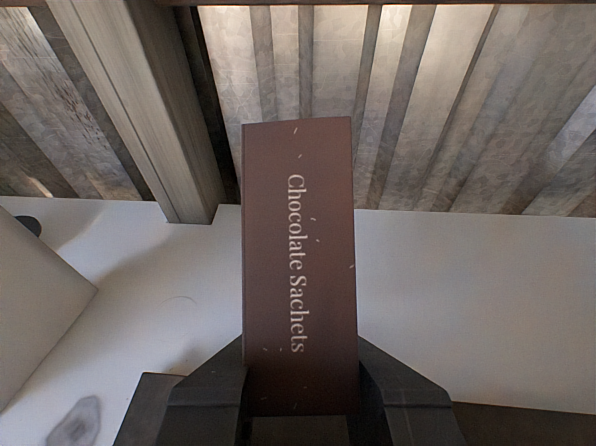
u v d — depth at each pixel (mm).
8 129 434
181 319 334
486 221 427
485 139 395
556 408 269
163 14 281
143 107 294
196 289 360
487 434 240
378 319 330
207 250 400
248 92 365
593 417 246
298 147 124
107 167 479
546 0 242
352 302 120
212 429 90
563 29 292
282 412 117
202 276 372
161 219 442
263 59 343
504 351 304
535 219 428
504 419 246
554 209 480
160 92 283
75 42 251
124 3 228
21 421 270
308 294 120
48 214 453
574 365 294
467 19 291
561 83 331
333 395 118
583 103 368
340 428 244
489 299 344
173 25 301
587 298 342
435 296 348
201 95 397
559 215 523
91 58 261
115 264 387
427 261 381
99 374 296
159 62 278
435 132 389
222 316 336
